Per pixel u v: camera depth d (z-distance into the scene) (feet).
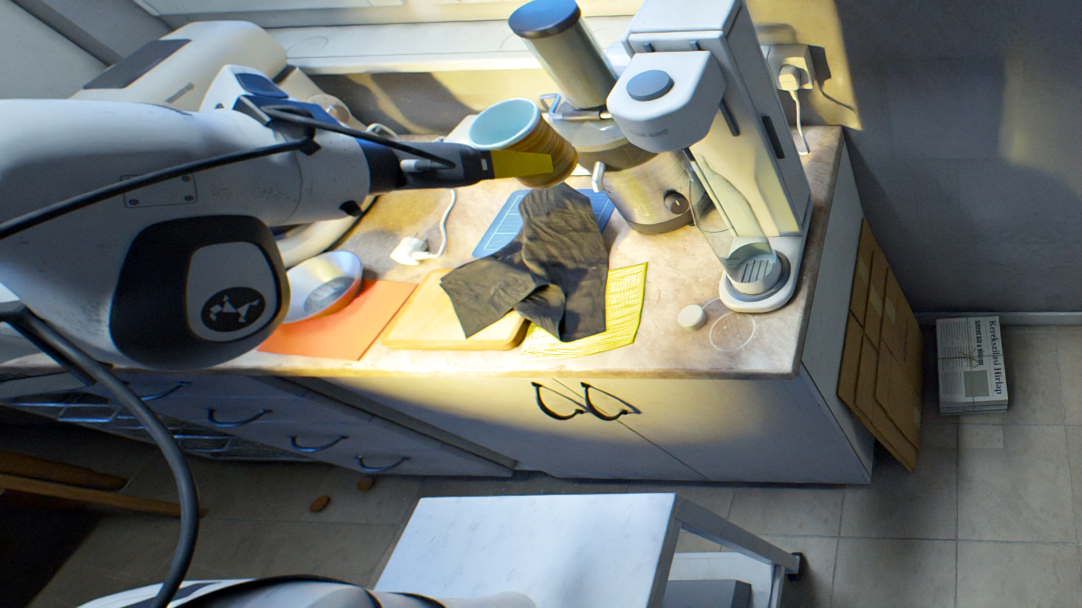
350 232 3.605
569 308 3.137
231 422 3.783
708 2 2.317
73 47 3.613
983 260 5.308
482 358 2.989
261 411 3.814
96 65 3.708
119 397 1.047
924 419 5.680
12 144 0.960
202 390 3.551
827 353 3.552
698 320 2.985
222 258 1.194
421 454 4.675
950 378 5.562
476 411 3.710
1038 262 5.305
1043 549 4.919
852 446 4.294
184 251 1.137
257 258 1.251
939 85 3.678
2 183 0.947
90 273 1.064
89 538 5.441
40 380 1.178
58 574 5.259
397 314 3.194
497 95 3.870
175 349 1.165
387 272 3.386
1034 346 6.098
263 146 1.278
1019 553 4.911
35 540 5.459
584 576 2.603
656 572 2.604
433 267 3.389
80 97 2.755
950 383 5.531
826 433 3.846
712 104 2.225
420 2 3.714
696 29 2.222
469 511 2.809
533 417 3.774
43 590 5.182
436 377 3.233
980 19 3.284
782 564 4.352
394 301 3.233
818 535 5.089
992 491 5.230
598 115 2.753
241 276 1.228
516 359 2.974
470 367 2.963
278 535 5.358
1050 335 6.167
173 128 1.145
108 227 1.066
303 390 3.611
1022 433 5.538
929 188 4.504
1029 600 4.698
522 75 3.724
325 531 5.355
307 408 3.777
